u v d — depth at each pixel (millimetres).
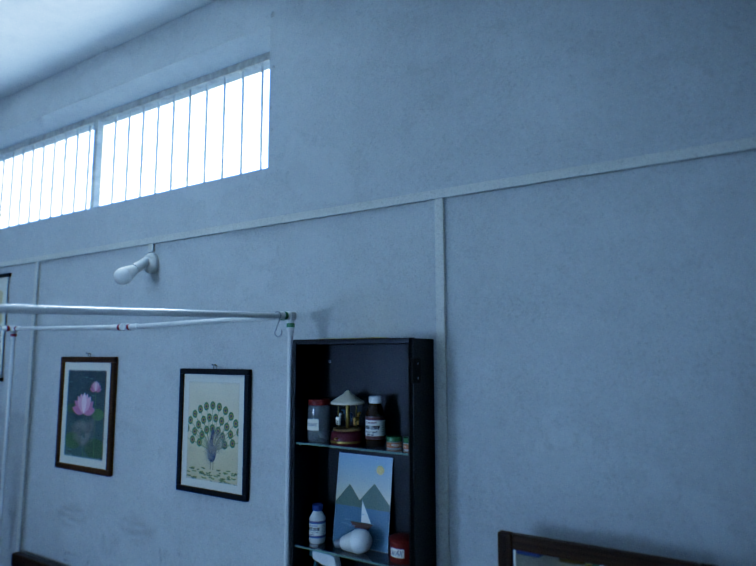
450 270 1513
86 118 2739
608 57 1353
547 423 1343
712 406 1173
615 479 1255
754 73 1193
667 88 1278
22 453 2486
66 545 2275
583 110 1371
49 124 2809
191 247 2060
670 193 1254
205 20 2144
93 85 2500
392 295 1599
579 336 1325
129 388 2165
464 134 1531
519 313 1404
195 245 2049
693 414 1190
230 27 2066
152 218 2193
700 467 1174
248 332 1872
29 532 2419
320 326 1720
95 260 2363
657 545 1201
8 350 2655
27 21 2253
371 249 1651
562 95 1402
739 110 1200
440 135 1569
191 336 2014
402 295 1582
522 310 1401
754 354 1145
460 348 1477
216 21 2110
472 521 1415
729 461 1149
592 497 1276
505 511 1375
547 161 1405
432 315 1528
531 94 1444
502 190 1459
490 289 1450
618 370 1274
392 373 1567
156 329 2117
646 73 1304
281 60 1916
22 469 2473
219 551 1845
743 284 1166
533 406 1364
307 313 1751
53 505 2348
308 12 1873
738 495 1136
